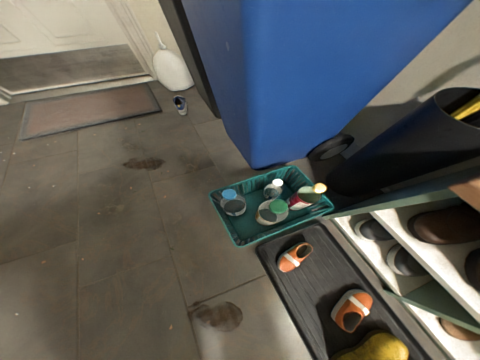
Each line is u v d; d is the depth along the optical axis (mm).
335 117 466
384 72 344
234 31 220
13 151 792
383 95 540
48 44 881
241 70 265
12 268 527
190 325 456
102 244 568
